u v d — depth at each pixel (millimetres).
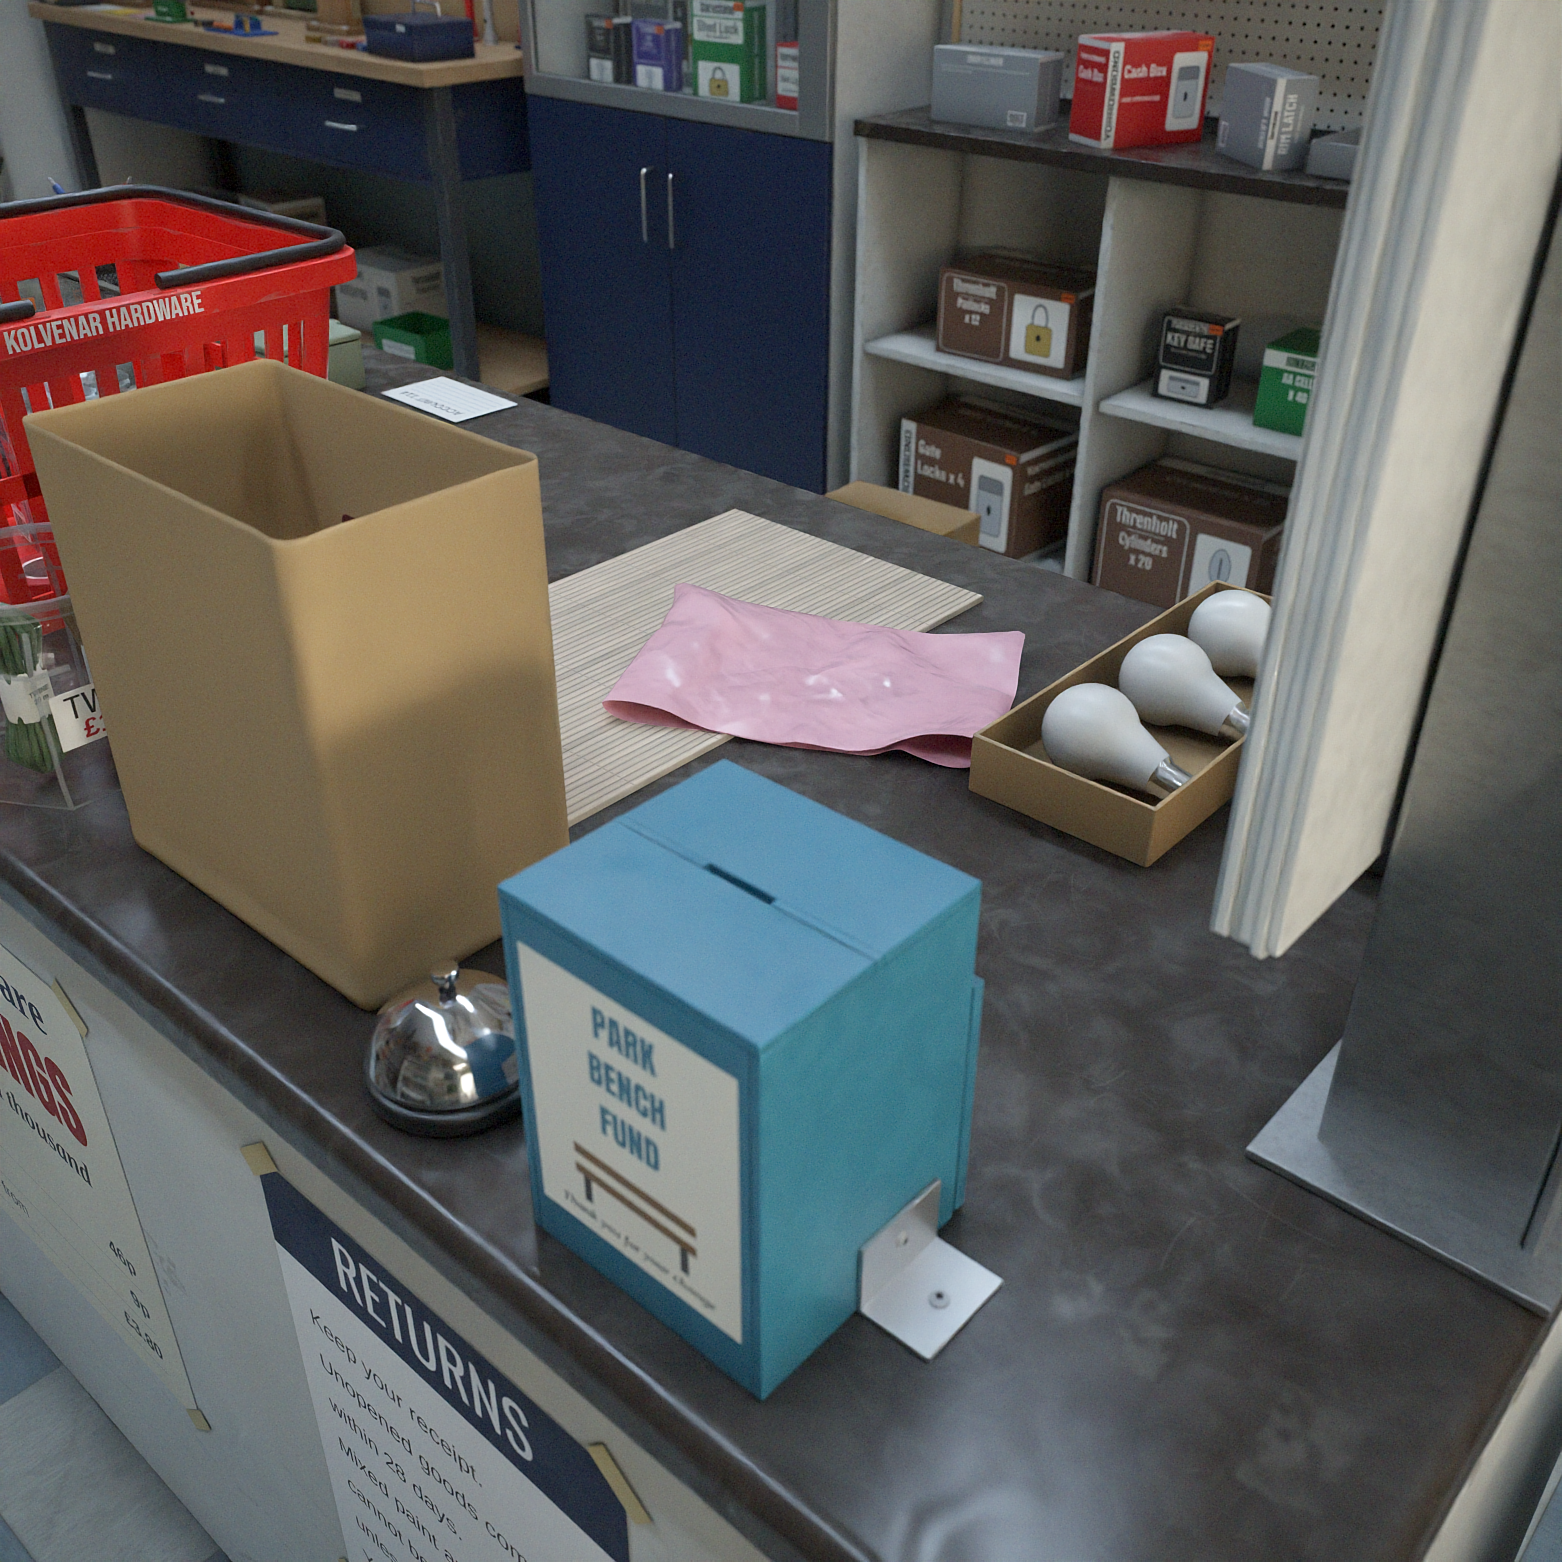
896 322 3106
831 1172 549
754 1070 489
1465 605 543
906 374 3193
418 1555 948
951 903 546
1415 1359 592
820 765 962
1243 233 2759
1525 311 502
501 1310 629
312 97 3673
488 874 785
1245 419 2663
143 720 801
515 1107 693
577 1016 551
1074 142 2621
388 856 729
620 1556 726
